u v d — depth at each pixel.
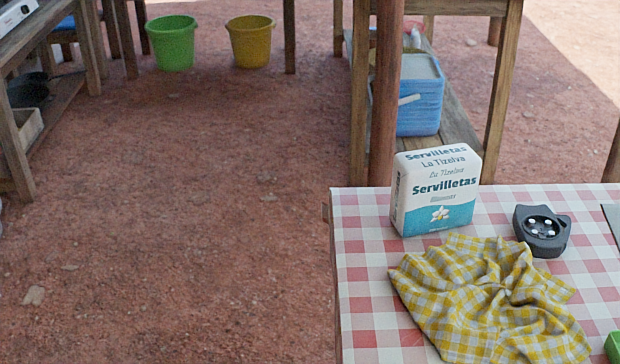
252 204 2.228
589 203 0.951
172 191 2.308
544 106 2.853
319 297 1.814
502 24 1.941
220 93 3.032
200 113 2.852
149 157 2.525
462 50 3.472
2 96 2.009
